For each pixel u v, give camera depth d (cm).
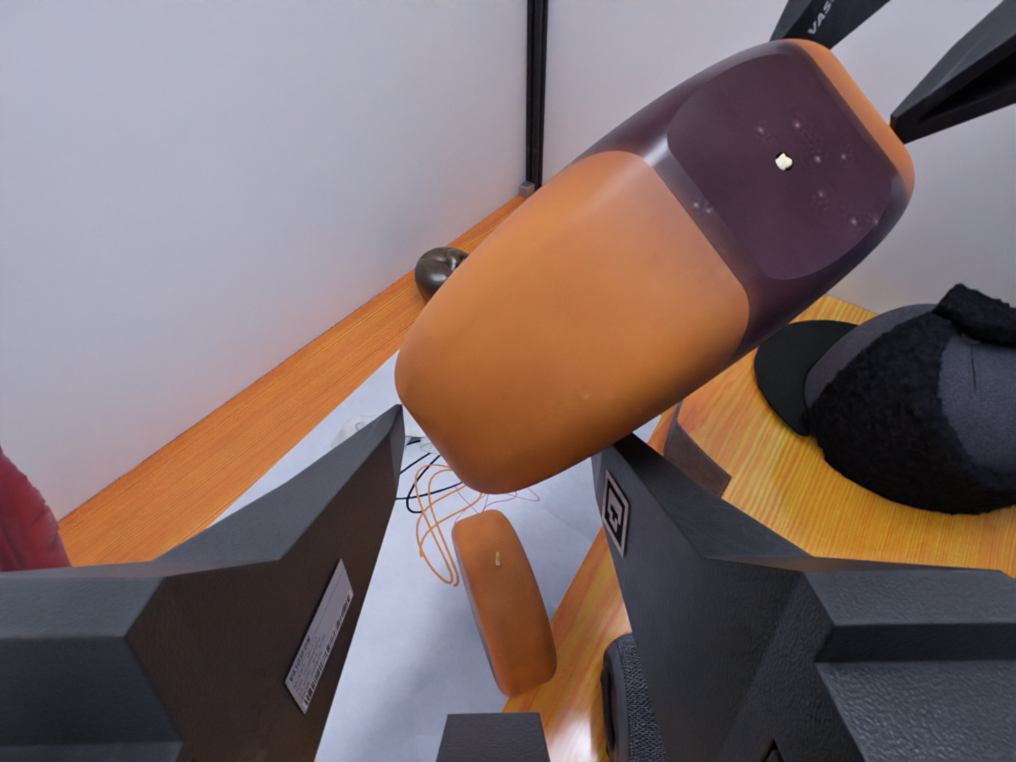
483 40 62.1
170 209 42.1
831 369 51.9
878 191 7.8
